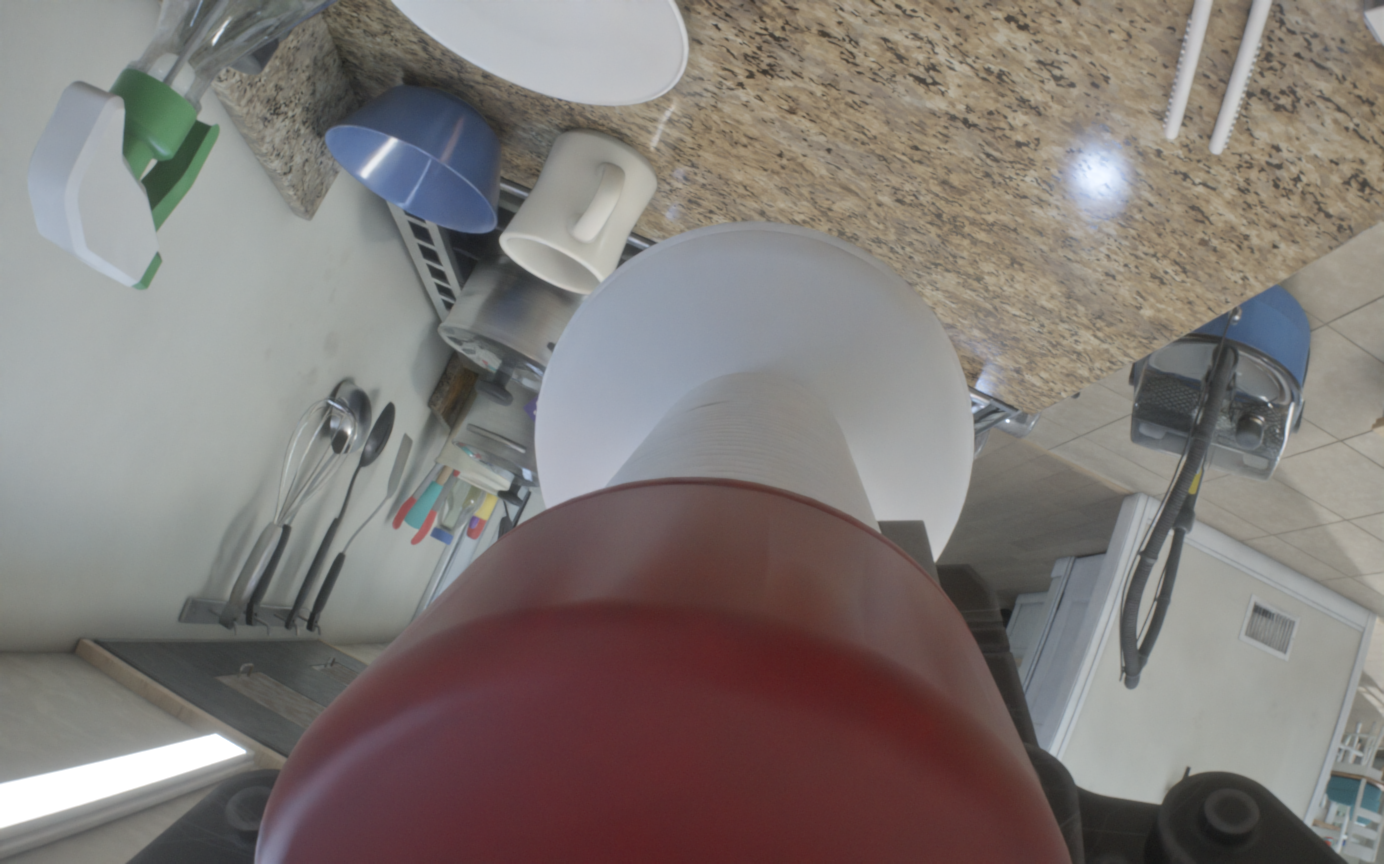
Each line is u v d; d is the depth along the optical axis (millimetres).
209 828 72
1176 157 439
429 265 1158
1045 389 771
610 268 696
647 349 136
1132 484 3514
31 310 517
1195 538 3516
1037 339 697
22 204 468
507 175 836
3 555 573
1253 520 3266
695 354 133
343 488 1325
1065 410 3180
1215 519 3438
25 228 480
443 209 811
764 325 133
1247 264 486
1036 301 646
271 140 690
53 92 452
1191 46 357
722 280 136
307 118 730
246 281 797
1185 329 582
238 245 755
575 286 738
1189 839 67
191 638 977
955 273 663
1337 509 2822
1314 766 3371
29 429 560
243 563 1056
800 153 607
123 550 756
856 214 649
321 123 757
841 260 138
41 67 432
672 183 723
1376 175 366
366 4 639
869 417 132
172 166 338
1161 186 466
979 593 105
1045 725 3444
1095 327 639
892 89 502
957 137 516
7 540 573
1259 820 67
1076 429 3284
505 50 608
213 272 733
